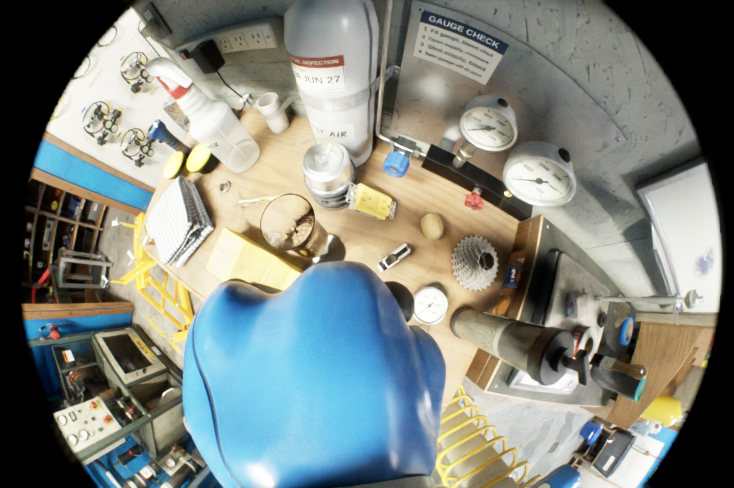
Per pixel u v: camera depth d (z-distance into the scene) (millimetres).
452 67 182
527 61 117
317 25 106
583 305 273
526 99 169
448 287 391
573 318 282
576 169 210
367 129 305
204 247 385
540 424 1203
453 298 389
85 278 869
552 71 107
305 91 205
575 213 300
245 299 50
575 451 1132
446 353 380
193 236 344
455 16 106
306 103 230
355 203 333
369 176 405
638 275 258
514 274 602
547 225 367
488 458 413
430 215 357
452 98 235
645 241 178
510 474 310
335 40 125
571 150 188
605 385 285
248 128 412
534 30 75
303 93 209
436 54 171
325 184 296
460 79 196
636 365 139
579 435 1171
